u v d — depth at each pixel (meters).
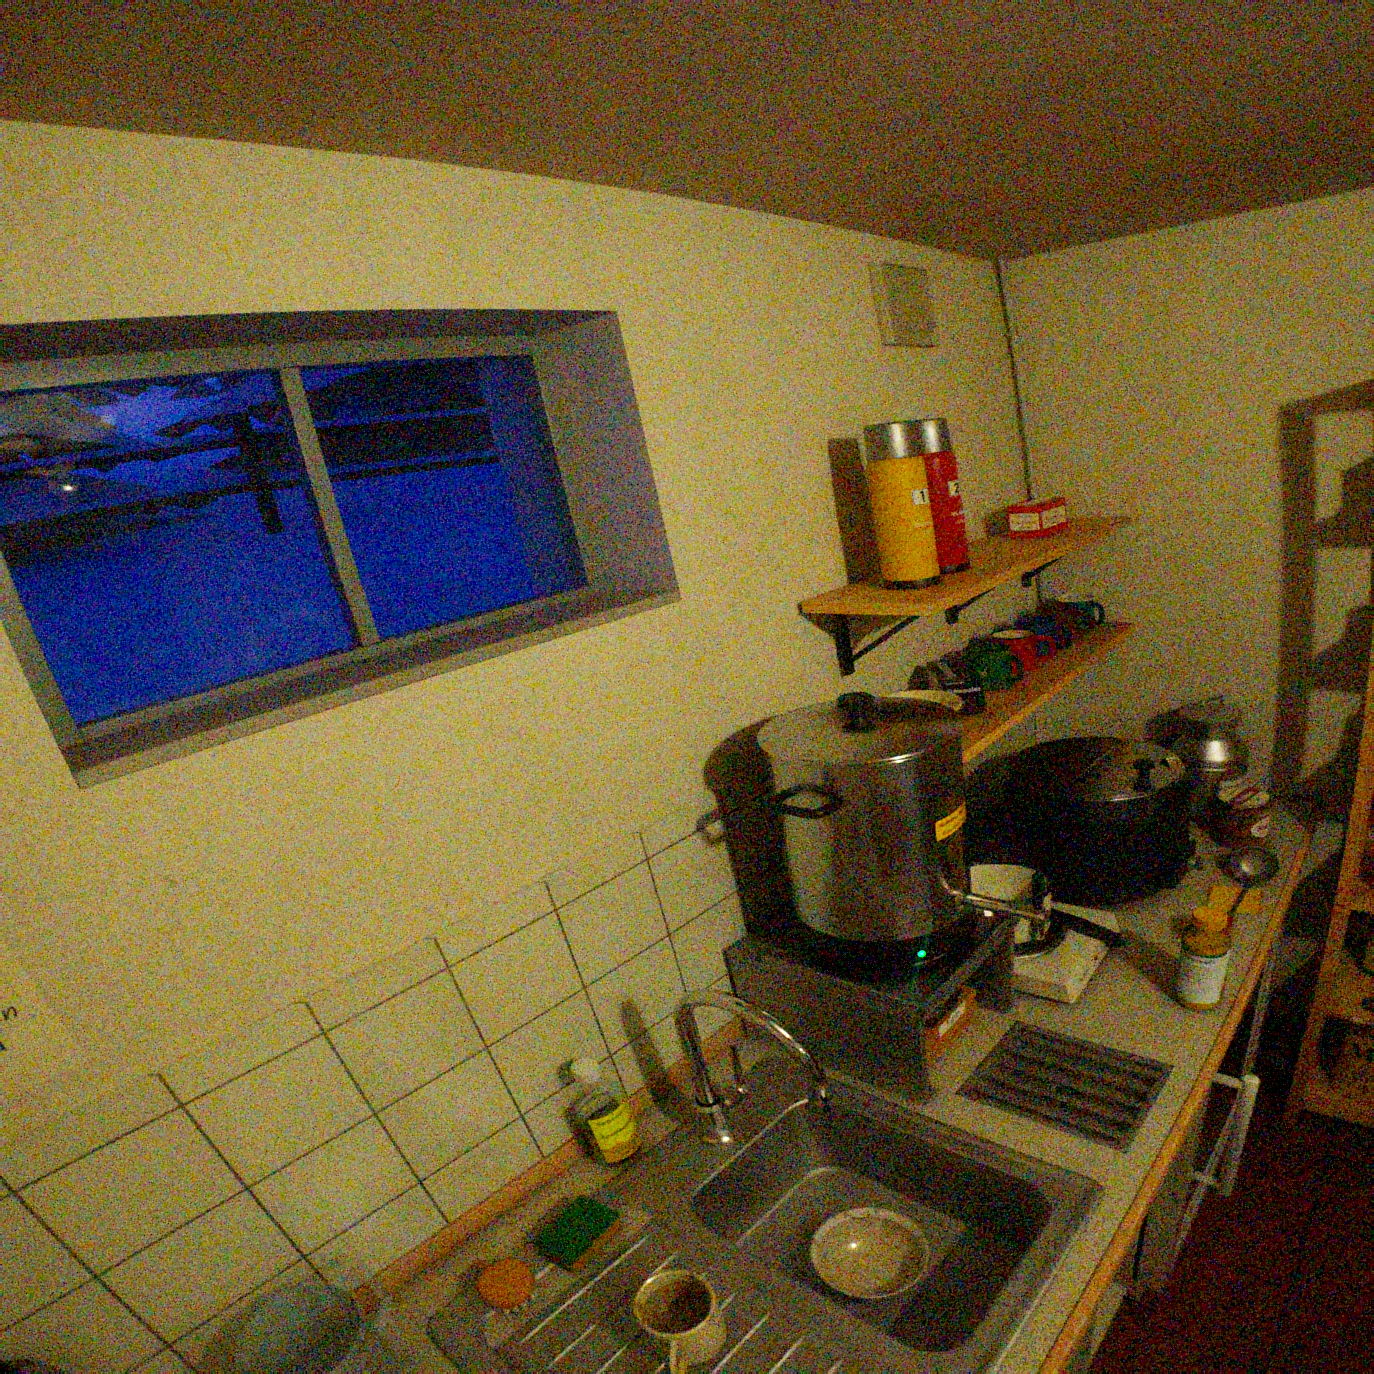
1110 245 1.494
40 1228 0.576
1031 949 1.246
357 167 0.707
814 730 1.006
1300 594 1.533
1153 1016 1.118
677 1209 0.910
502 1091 0.927
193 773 0.677
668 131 0.771
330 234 0.701
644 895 1.067
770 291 1.144
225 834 0.700
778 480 1.194
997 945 1.099
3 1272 0.555
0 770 0.568
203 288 0.632
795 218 1.167
